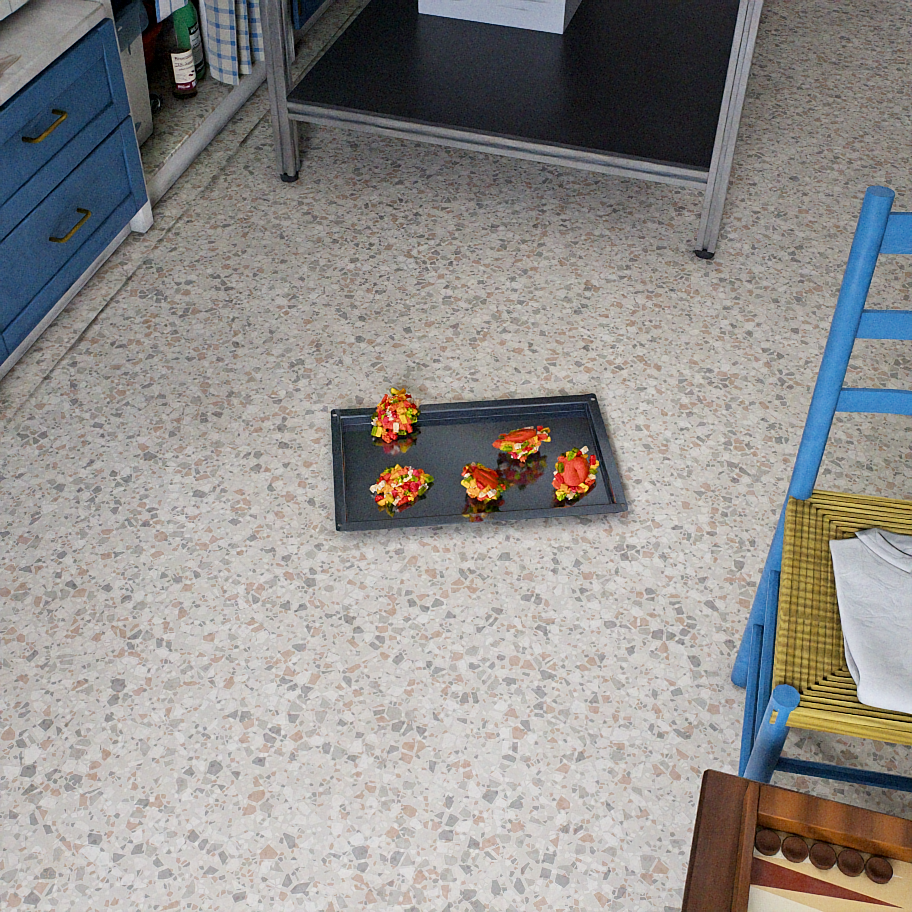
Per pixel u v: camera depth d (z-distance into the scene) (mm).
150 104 2998
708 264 2741
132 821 1720
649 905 1641
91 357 2470
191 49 2994
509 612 2005
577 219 2868
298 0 3316
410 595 2028
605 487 2218
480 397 2397
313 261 2727
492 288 2662
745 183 2996
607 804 1751
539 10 3037
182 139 2923
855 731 1346
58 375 2427
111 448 2276
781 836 1255
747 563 2090
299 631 1970
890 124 3224
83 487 2200
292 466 2248
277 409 2362
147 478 2219
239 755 1801
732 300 2643
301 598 2020
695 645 1961
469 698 1880
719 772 1318
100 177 2523
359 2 3735
